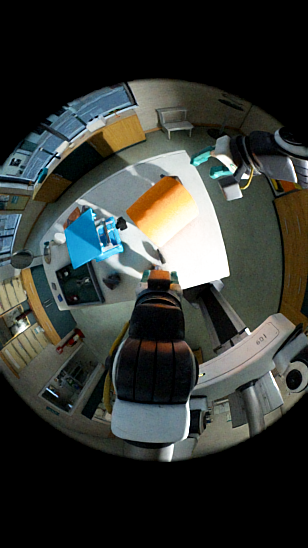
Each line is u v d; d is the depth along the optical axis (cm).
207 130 67.6
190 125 55.4
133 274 45.4
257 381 14.4
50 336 107.0
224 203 103.6
